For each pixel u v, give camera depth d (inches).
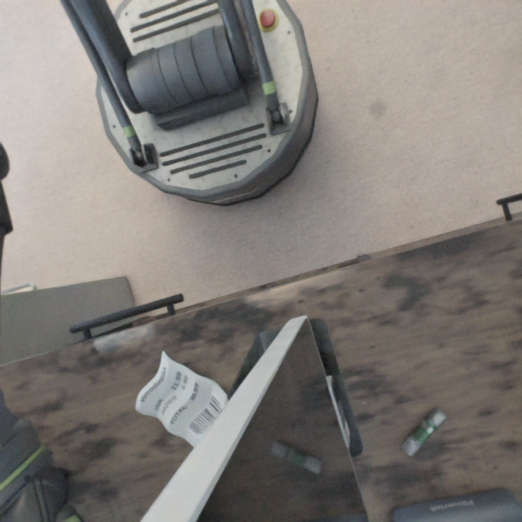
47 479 14.16
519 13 40.86
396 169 43.65
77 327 22.42
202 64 32.32
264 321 17.35
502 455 15.94
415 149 43.18
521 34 40.90
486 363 15.82
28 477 13.85
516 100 41.22
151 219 49.24
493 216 42.21
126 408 18.82
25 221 52.39
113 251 50.43
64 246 51.61
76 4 30.46
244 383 7.39
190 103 35.67
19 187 52.23
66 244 51.54
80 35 32.24
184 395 18.04
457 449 16.22
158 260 49.41
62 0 31.25
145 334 18.42
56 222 51.60
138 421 18.74
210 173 37.30
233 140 36.74
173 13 36.97
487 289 15.64
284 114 34.07
